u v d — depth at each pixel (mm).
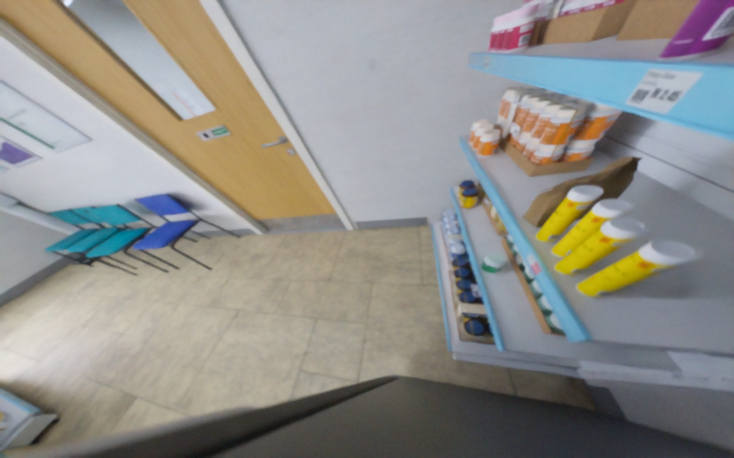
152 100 1025
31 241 2484
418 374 868
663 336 236
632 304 266
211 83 916
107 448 103
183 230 1663
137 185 1622
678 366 403
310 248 1702
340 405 247
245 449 121
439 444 174
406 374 878
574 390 721
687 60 156
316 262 1554
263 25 688
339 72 776
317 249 1669
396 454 144
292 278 1488
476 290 752
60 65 930
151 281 1915
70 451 118
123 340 1435
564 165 481
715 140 327
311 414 215
